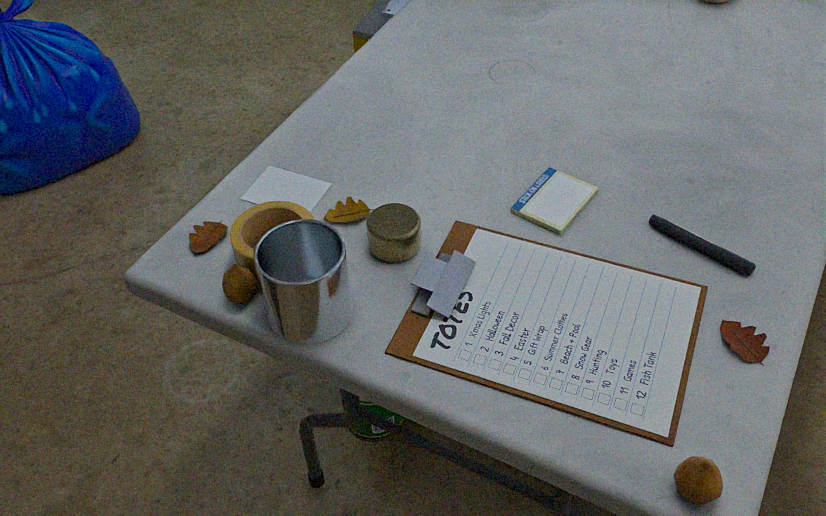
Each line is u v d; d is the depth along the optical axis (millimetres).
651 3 1409
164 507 1580
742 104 1204
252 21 2822
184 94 2531
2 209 2182
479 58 1307
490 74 1275
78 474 1634
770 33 1332
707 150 1133
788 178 1088
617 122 1183
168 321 1901
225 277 938
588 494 804
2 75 2065
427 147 1154
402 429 1285
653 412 839
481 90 1246
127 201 2194
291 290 846
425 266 963
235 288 933
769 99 1210
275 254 920
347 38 2735
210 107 2481
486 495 1579
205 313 959
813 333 1832
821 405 1703
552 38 1342
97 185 2242
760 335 900
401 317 939
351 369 891
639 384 863
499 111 1208
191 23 2821
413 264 997
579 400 851
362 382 884
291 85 2553
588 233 1027
